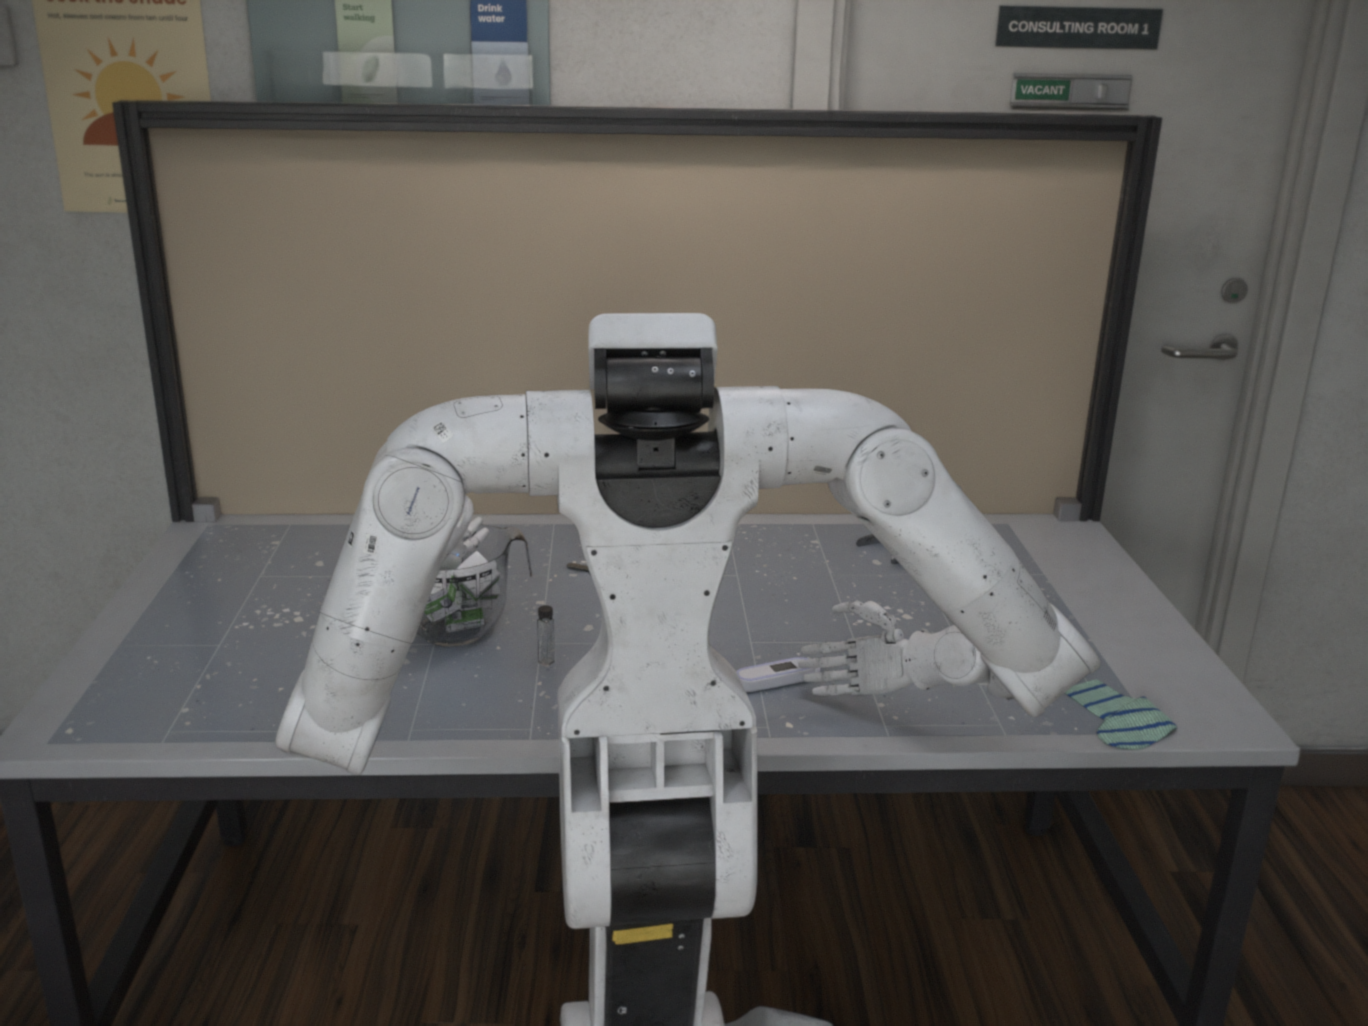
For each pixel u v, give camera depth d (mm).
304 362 2328
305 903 2500
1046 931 2465
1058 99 2413
